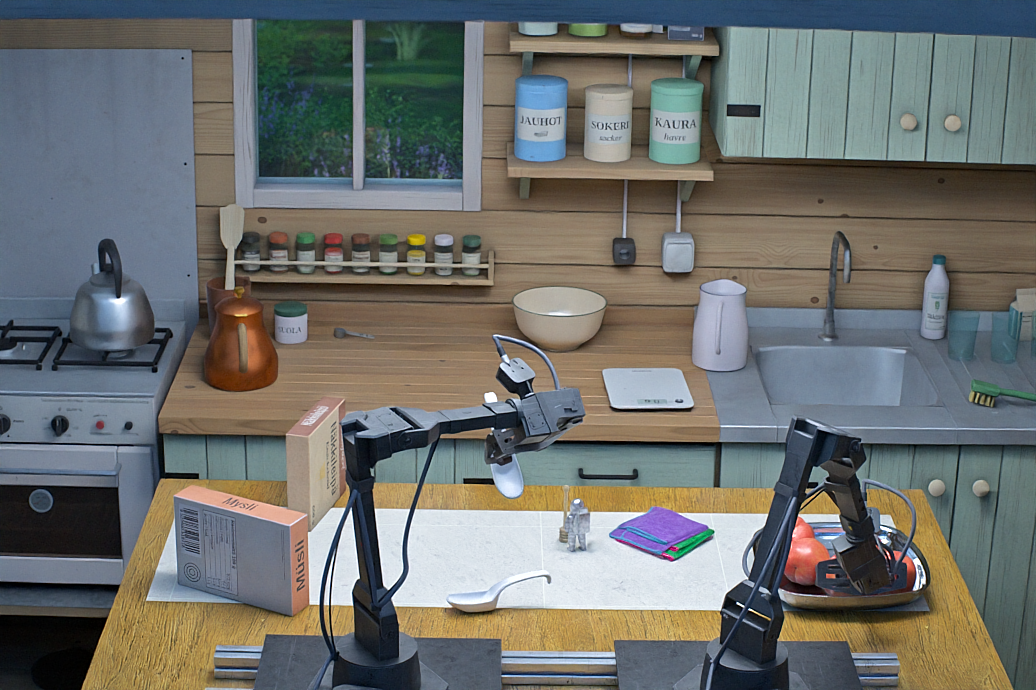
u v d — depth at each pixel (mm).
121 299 4307
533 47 4249
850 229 4628
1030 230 4635
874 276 4667
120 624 3403
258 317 4230
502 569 3641
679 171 4344
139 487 4251
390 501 3909
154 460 4261
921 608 3524
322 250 4625
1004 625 4306
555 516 3859
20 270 4623
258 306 4229
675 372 4348
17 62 4460
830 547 3723
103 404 4205
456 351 4492
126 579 3562
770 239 4633
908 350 4567
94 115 4505
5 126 4509
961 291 4682
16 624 4933
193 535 3495
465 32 4459
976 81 4189
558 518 3851
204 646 3341
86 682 3212
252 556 3447
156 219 4589
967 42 4161
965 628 3456
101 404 4204
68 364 4300
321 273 4601
